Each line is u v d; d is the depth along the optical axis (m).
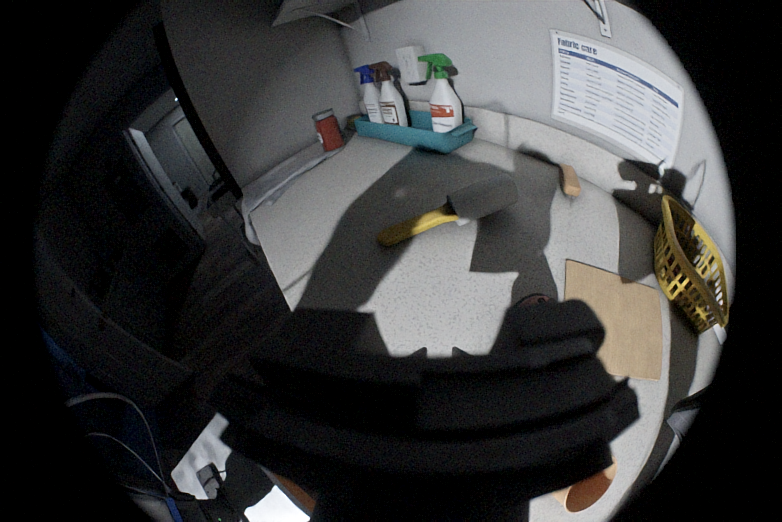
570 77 0.224
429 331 0.240
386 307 0.274
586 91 0.215
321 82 0.679
